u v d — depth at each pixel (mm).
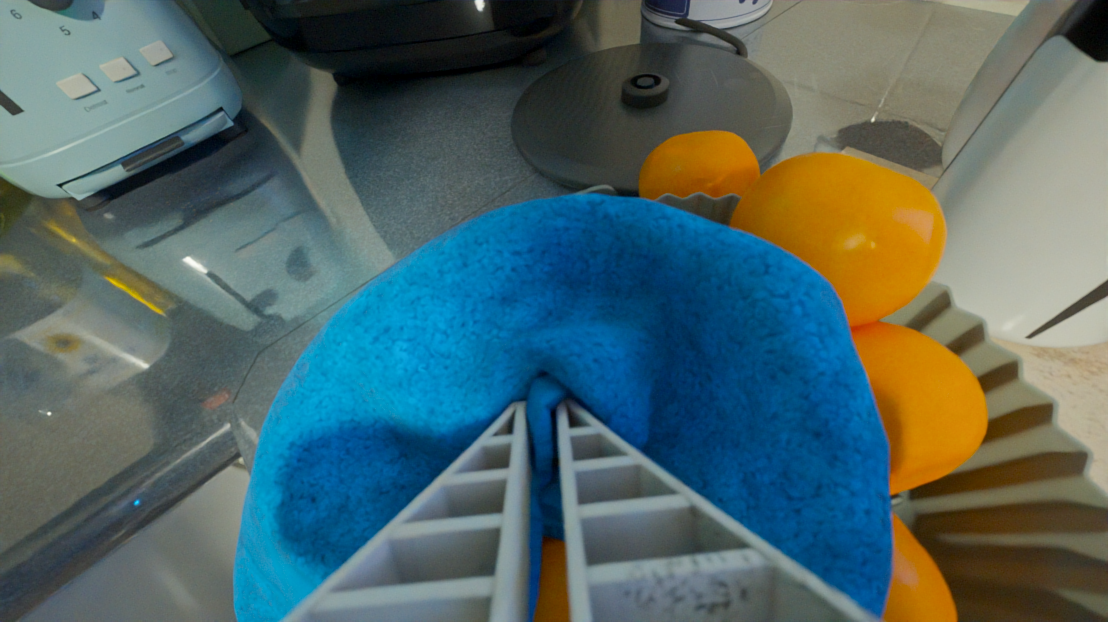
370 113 366
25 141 269
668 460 116
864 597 77
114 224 312
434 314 117
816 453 85
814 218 114
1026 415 119
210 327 237
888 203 108
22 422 213
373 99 381
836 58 326
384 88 392
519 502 79
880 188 110
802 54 336
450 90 373
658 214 101
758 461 97
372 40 326
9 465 199
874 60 318
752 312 92
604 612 61
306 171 322
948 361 113
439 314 117
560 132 286
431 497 82
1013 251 146
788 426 88
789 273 91
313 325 228
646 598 61
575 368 102
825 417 84
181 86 307
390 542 73
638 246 105
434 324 118
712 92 293
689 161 189
